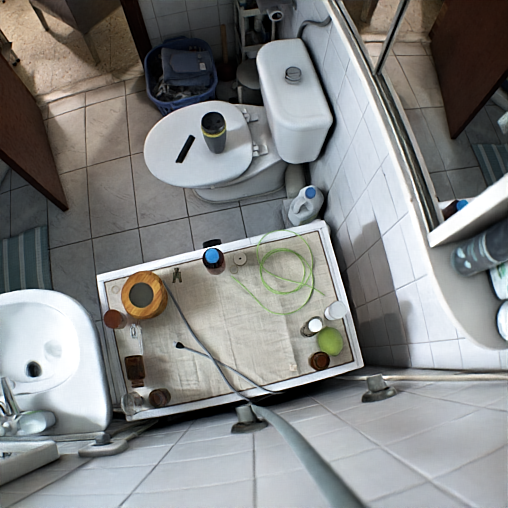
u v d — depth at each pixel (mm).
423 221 525
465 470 276
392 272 1082
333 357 962
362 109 1025
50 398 904
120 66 2162
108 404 907
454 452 328
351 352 965
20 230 1946
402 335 1081
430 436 408
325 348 918
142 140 2043
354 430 550
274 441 605
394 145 550
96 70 2162
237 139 1560
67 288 1877
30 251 1911
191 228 1935
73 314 951
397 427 496
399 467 343
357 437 506
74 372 921
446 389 631
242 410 751
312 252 1020
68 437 874
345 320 984
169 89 1774
